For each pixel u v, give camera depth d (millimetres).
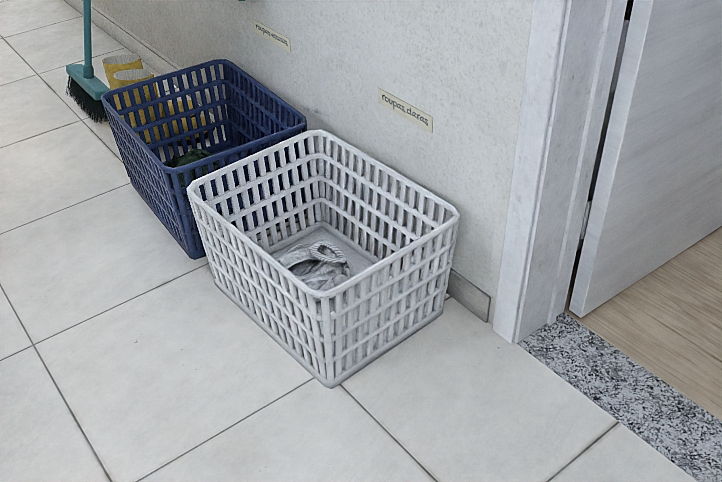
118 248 1772
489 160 1332
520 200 1292
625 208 1402
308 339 1356
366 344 1424
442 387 1408
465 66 1281
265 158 1676
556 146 1213
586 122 1230
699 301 1578
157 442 1319
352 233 1734
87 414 1372
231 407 1380
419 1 1309
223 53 2066
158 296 1632
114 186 1988
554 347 1483
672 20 1167
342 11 1514
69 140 2194
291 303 1345
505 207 1350
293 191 1702
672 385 1395
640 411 1348
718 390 1381
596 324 1531
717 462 1255
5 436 1333
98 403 1393
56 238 1809
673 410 1348
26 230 1838
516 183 1282
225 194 1572
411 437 1317
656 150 1360
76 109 2352
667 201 1505
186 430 1339
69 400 1399
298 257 1632
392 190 1544
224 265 1537
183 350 1499
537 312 1482
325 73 1667
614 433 1311
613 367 1436
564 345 1486
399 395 1395
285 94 1865
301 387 1416
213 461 1285
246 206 1626
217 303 1610
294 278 1263
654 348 1473
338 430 1333
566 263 1435
